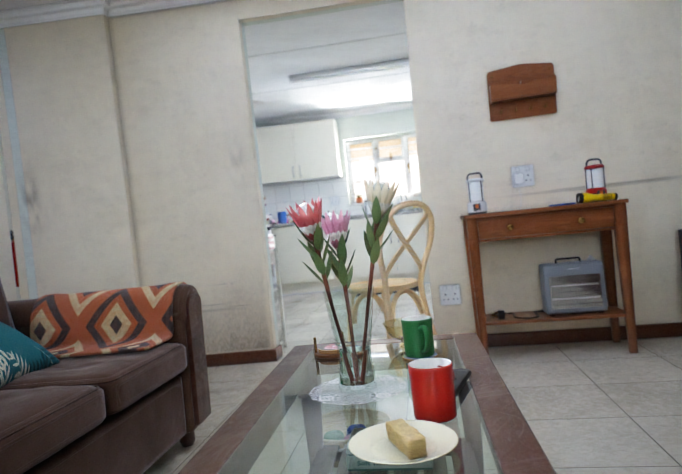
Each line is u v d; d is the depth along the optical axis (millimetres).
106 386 1611
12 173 3629
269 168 7226
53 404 1403
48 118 3584
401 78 6020
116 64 3569
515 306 3280
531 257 3259
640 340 3144
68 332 2161
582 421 2065
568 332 3232
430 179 3323
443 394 979
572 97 3202
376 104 7167
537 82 3153
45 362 1832
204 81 3495
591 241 3212
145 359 1837
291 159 7182
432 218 2957
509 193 3264
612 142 3181
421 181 3331
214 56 3481
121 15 3554
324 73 5422
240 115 3471
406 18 3314
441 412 978
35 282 3633
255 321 3501
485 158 3276
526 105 3225
